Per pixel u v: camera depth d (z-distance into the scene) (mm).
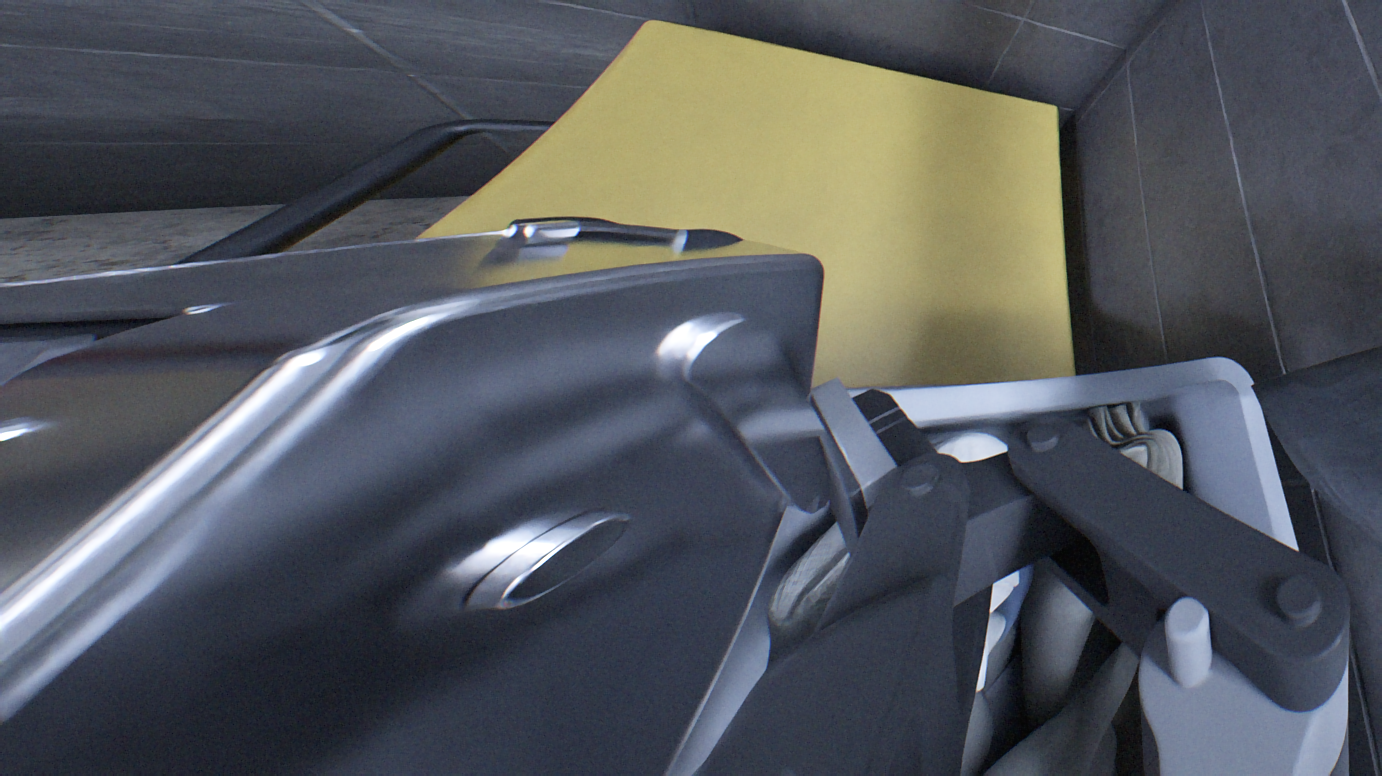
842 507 71
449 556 53
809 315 77
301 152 651
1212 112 642
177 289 64
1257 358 503
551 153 440
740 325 65
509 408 53
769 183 529
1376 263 429
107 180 651
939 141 712
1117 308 718
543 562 54
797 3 604
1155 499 66
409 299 51
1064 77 881
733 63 561
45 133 595
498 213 412
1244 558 57
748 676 243
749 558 69
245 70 558
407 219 737
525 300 53
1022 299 674
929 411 240
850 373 491
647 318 59
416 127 642
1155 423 437
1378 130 457
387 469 50
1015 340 637
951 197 682
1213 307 567
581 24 553
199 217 700
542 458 55
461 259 68
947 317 595
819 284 79
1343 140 483
